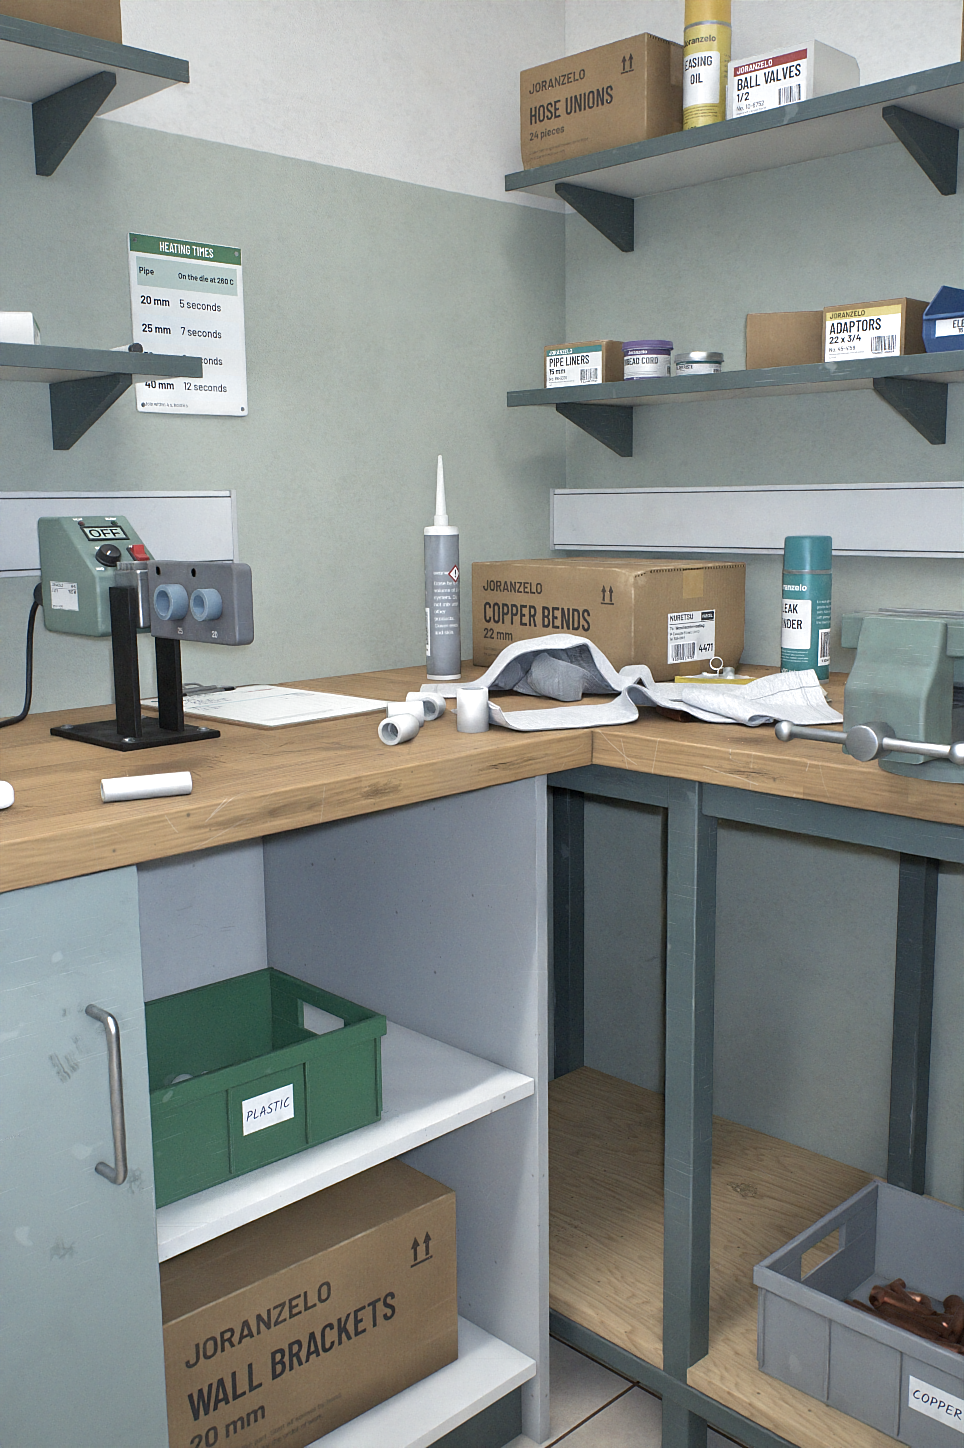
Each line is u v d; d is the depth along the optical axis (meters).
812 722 1.514
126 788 1.166
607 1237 1.848
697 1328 1.571
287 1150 1.390
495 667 1.772
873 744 1.128
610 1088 2.315
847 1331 1.470
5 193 1.586
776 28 1.927
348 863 1.776
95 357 1.469
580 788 1.587
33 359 1.420
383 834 1.716
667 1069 1.535
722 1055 2.226
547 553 2.302
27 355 1.415
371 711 1.635
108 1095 1.145
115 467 1.722
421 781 1.335
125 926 1.139
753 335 1.815
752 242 1.998
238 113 1.791
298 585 1.944
